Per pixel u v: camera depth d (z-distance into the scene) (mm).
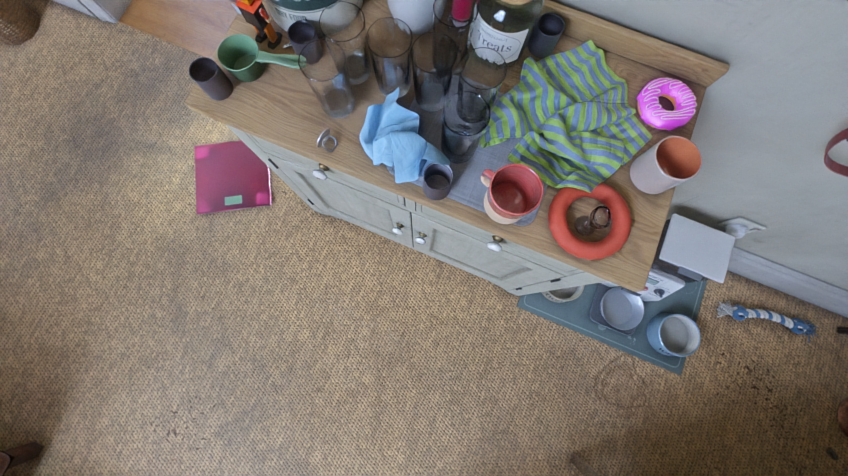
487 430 1345
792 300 1443
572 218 667
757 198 1018
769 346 1410
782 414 1365
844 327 1400
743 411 1366
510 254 864
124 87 1584
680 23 658
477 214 667
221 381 1368
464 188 672
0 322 1400
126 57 1610
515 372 1383
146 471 1310
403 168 628
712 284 1451
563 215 638
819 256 1158
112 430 1334
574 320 1417
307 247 1464
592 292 1437
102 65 1602
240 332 1401
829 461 1337
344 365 1382
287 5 654
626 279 648
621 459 1332
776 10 581
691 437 1347
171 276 1438
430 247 1222
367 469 1318
